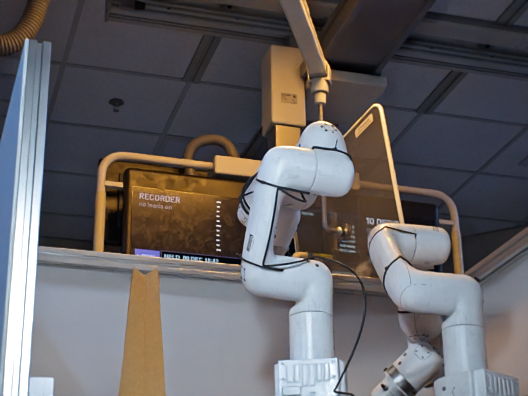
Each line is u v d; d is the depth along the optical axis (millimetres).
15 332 1890
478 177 6691
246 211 2317
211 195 4635
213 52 5357
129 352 2212
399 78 5630
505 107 5913
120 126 6052
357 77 4877
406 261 2272
